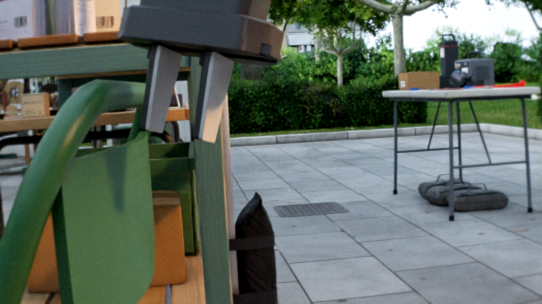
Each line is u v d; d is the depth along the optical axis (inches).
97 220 17.18
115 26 38.85
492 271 106.59
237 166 285.88
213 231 33.21
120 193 19.26
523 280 99.82
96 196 17.21
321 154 318.44
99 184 17.49
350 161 282.48
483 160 259.04
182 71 62.86
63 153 14.76
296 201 189.04
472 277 104.30
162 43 18.90
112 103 17.52
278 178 240.45
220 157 33.00
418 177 222.96
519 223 140.98
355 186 211.17
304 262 121.88
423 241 131.66
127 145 20.22
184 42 18.16
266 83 420.92
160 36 18.43
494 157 266.93
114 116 68.94
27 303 35.94
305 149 349.13
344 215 164.43
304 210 173.94
